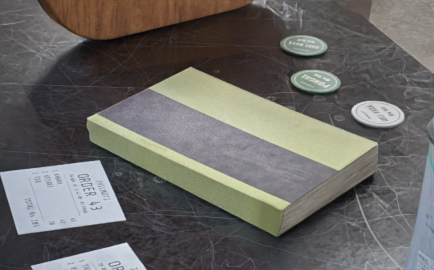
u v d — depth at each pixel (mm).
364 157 752
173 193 734
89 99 838
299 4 1008
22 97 835
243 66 897
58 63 886
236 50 921
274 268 670
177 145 750
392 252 689
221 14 981
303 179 720
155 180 746
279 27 964
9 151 769
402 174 768
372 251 689
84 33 902
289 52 918
